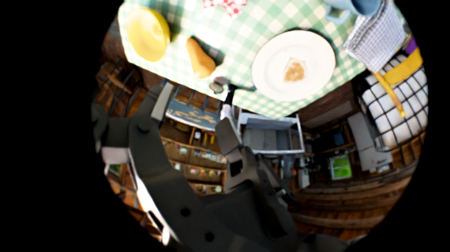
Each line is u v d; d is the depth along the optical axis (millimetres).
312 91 321
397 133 375
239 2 123
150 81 1135
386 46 87
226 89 349
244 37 195
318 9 124
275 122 1758
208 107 1777
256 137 2068
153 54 156
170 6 97
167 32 125
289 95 348
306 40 178
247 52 229
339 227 405
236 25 170
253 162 65
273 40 184
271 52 212
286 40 183
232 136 80
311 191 2244
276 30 180
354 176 1728
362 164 1373
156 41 150
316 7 122
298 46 201
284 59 240
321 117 2197
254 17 156
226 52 227
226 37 192
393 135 415
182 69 258
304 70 265
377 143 787
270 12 146
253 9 141
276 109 464
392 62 496
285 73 279
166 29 118
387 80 165
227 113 269
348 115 2166
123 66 678
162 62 219
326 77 261
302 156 2340
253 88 345
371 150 1302
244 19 159
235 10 139
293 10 137
